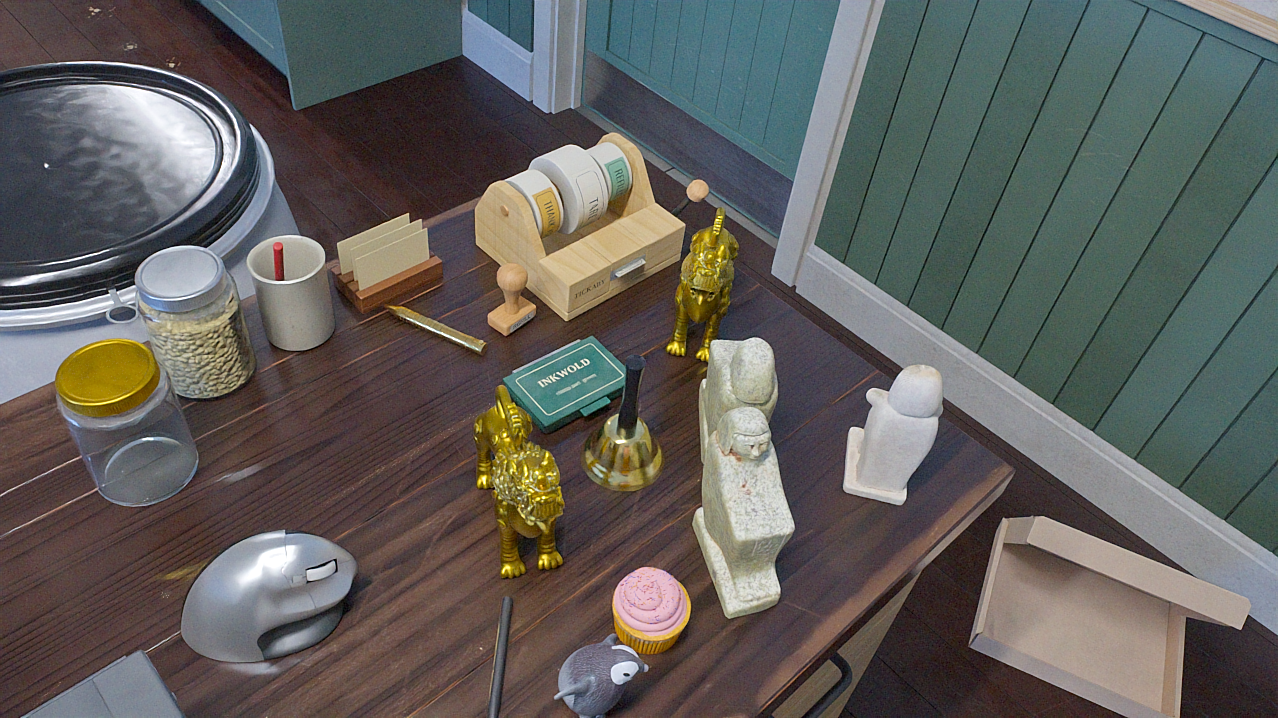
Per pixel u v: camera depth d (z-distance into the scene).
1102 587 1.955
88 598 0.759
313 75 2.838
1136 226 1.769
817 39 2.245
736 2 2.387
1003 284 2.036
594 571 0.817
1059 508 2.090
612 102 2.903
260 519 0.822
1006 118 1.863
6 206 1.022
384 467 0.872
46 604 0.752
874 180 2.167
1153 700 1.792
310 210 2.555
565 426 0.924
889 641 1.830
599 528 0.847
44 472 0.835
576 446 0.908
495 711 0.718
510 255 1.048
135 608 0.757
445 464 0.880
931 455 0.940
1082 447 2.063
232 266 1.079
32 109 1.145
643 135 2.864
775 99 2.434
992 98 1.871
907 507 0.894
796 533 0.863
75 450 0.854
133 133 1.130
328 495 0.845
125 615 0.752
